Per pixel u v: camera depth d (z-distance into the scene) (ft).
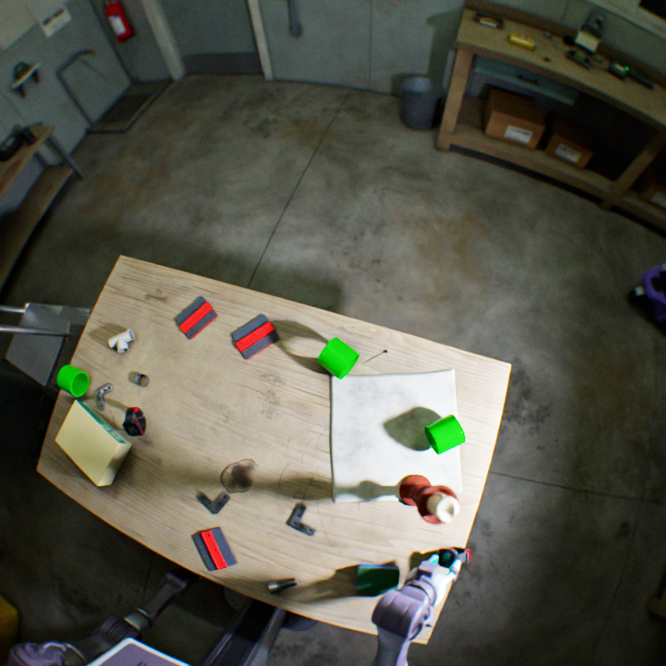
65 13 5.150
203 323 2.942
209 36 7.341
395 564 2.304
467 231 6.460
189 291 3.060
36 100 5.927
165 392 2.768
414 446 2.594
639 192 6.151
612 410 5.263
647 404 5.244
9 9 3.639
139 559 4.657
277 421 2.683
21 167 5.321
